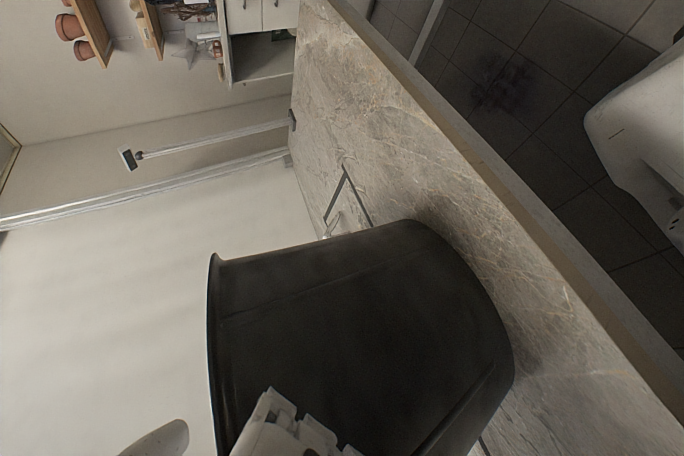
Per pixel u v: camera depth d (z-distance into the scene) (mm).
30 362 492
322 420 146
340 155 552
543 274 186
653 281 515
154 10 1419
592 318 152
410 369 179
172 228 805
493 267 230
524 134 818
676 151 282
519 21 788
